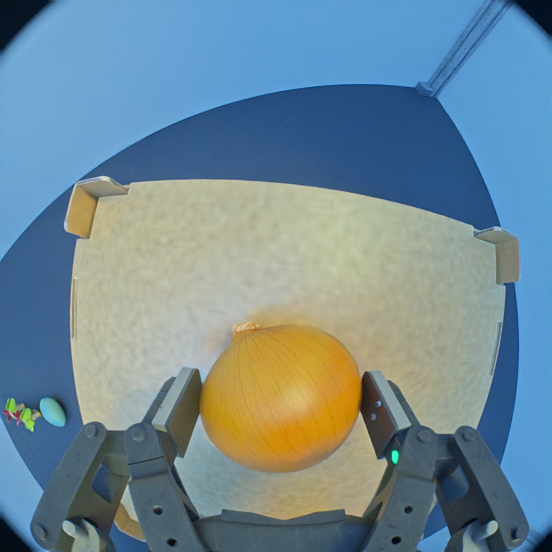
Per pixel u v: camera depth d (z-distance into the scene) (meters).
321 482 0.141
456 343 0.146
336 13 0.152
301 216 0.146
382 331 0.145
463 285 0.147
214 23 0.145
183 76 0.223
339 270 0.146
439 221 0.148
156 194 0.145
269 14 0.149
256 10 0.138
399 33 0.178
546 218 0.196
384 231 0.147
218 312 0.144
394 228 0.147
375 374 0.091
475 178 0.326
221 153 0.317
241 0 0.115
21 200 0.227
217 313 0.144
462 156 0.327
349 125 0.322
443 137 0.327
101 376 0.140
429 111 0.329
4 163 0.123
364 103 0.325
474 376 0.145
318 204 0.147
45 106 0.116
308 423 0.071
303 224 0.146
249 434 0.071
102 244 0.143
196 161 0.316
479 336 0.147
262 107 0.321
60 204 0.309
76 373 0.139
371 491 0.141
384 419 0.071
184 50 0.175
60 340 0.302
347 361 0.092
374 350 0.145
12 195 0.194
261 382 0.077
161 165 0.315
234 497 0.139
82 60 0.097
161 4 0.081
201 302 0.144
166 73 0.203
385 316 0.145
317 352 0.087
